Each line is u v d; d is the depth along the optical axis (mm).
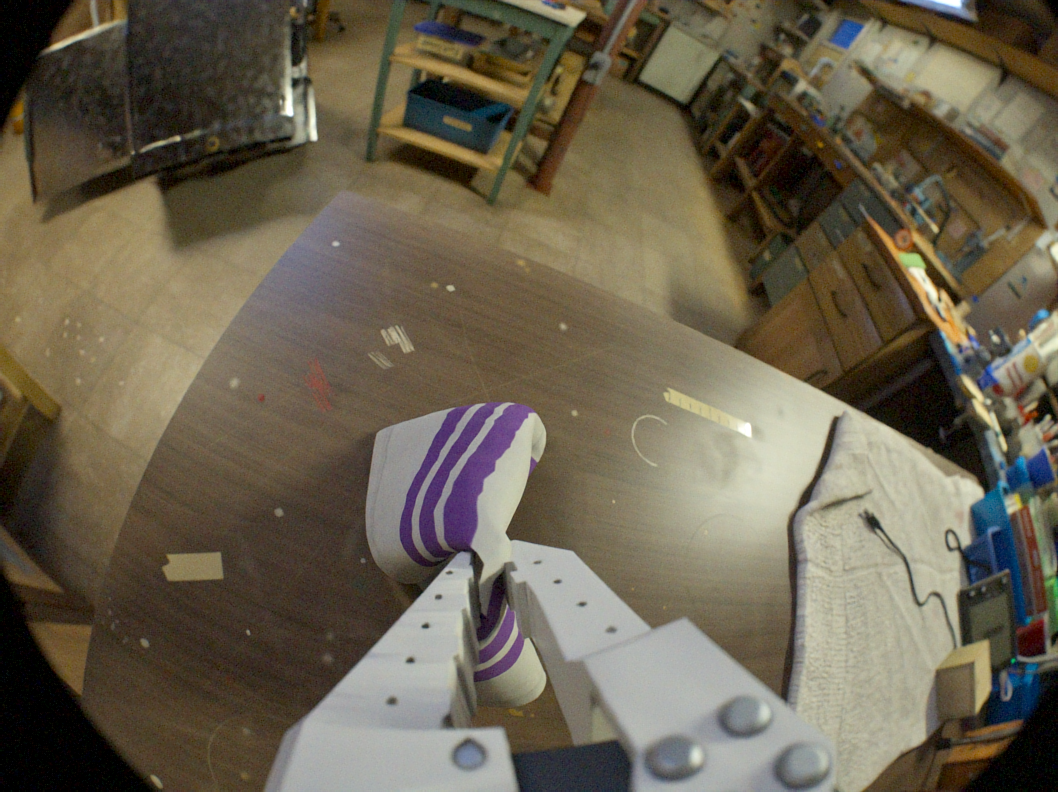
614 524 211
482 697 105
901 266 855
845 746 154
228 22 627
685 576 207
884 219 1193
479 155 1425
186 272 853
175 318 778
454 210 1432
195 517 125
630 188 2107
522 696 111
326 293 218
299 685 108
